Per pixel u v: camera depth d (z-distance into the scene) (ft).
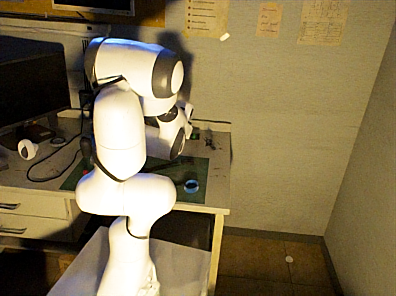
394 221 4.582
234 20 5.277
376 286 4.890
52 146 5.263
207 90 5.879
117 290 2.974
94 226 6.297
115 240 2.902
